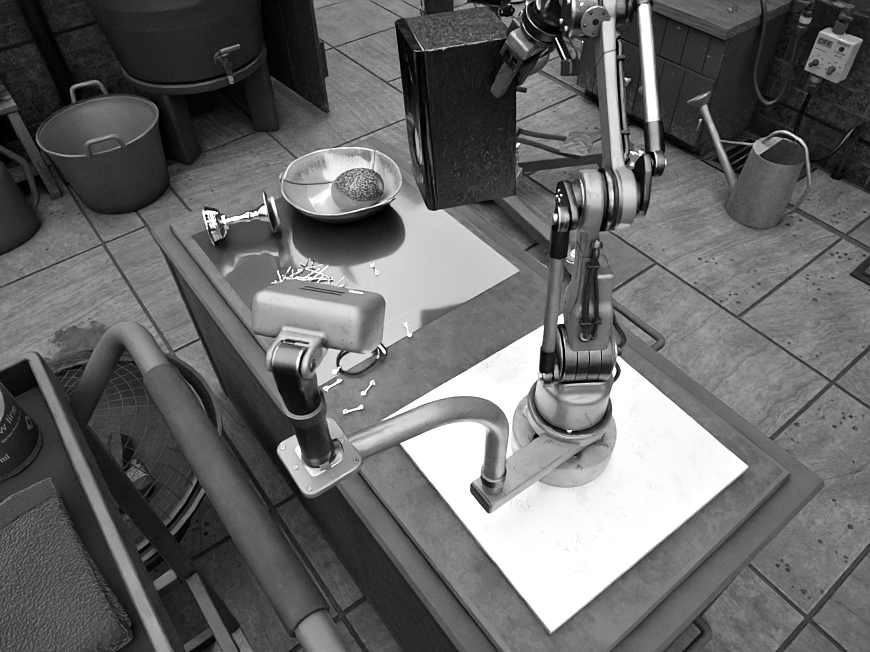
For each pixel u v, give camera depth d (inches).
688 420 37.34
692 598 31.74
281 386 18.87
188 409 20.49
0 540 19.46
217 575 54.62
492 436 26.82
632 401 38.30
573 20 25.49
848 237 82.83
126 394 54.66
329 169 53.33
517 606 31.04
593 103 105.75
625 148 25.48
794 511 34.76
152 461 52.58
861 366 68.53
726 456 35.72
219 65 85.90
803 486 35.67
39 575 18.71
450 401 24.13
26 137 83.62
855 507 57.79
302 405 19.37
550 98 107.01
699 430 36.88
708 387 67.04
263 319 19.30
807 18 80.62
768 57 90.22
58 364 53.13
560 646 29.79
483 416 24.97
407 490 35.26
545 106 105.30
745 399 65.94
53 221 87.34
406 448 36.41
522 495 34.37
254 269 47.22
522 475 31.28
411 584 32.62
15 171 88.36
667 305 74.98
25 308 76.30
